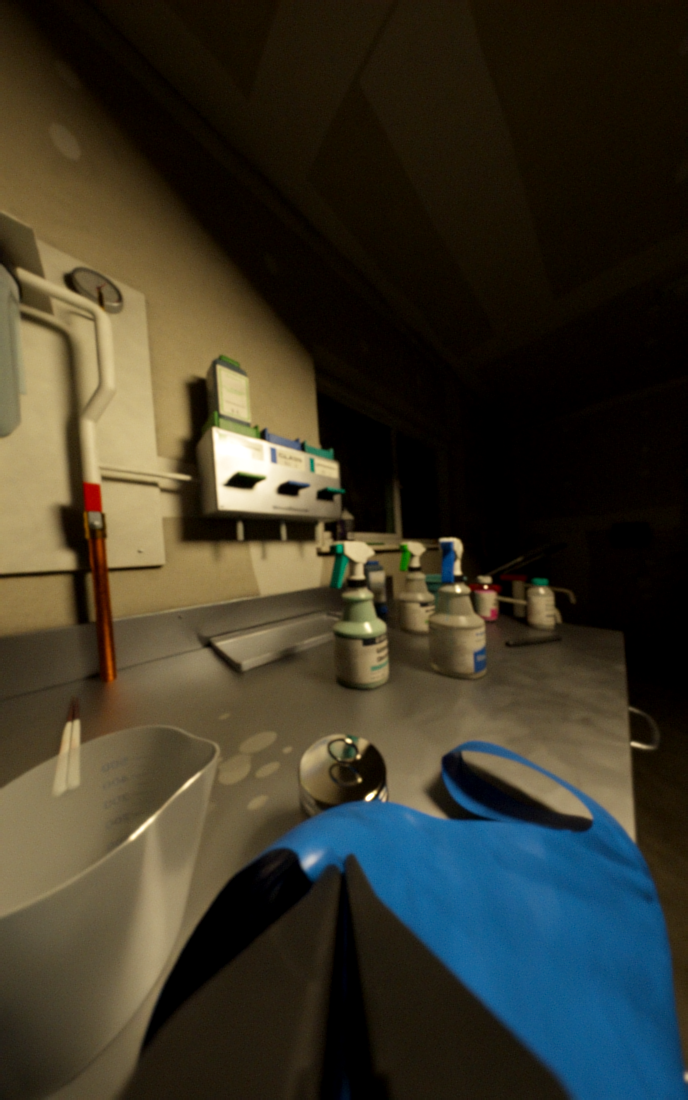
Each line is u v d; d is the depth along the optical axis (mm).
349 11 495
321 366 938
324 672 442
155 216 543
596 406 1925
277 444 597
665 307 1152
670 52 548
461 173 716
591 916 112
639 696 1425
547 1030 82
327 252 873
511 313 1156
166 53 531
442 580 389
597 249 914
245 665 453
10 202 412
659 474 1726
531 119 629
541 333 1273
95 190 480
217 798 221
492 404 1904
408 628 625
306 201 763
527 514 2285
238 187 666
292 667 465
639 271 993
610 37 529
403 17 502
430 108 608
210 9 489
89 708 359
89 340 458
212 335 617
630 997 97
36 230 430
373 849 92
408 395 1203
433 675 419
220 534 621
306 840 79
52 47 446
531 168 711
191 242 589
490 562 1939
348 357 933
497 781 228
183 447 571
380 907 56
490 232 853
